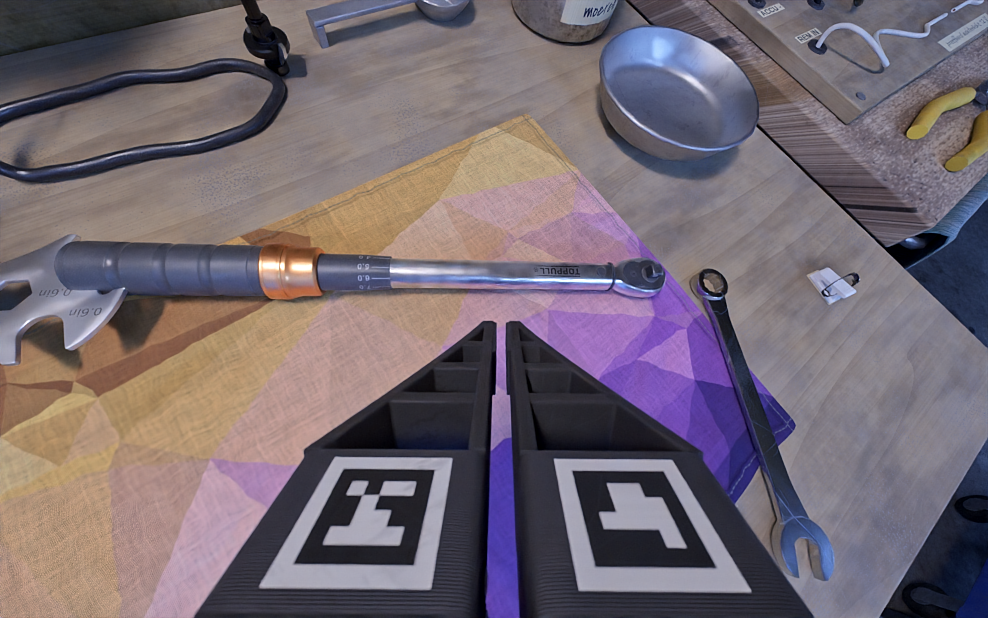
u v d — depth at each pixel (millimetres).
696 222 252
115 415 159
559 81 282
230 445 161
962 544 1116
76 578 138
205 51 239
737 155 283
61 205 189
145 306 177
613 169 258
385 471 50
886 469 208
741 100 264
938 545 1103
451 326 197
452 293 204
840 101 280
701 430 198
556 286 200
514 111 263
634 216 246
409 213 218
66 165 189
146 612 138
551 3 271
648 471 51
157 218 195
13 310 150
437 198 225
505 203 232
